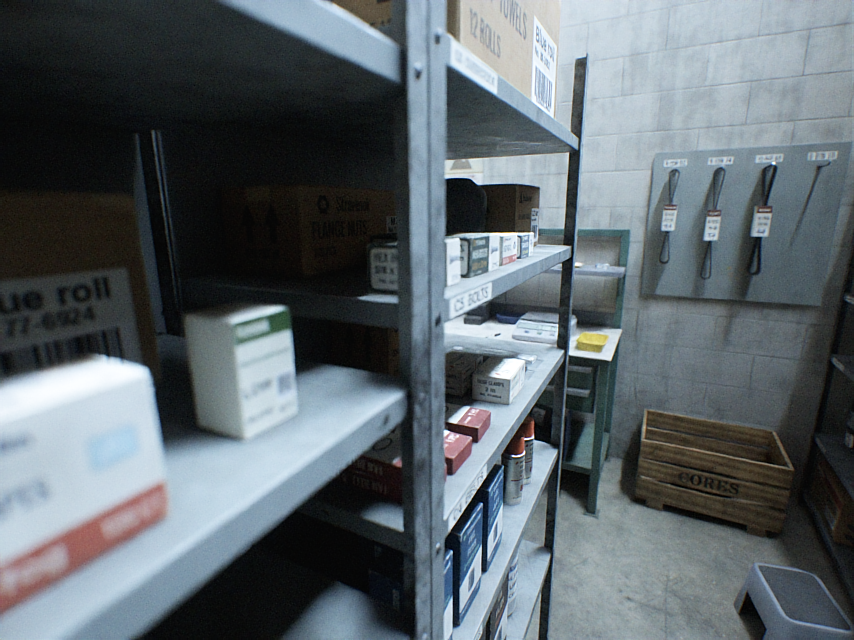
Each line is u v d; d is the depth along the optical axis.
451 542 0.772
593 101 2.634
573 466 2.547
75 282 0.406
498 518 0.964
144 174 0.645
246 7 0.253
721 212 2.448
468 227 0.953
